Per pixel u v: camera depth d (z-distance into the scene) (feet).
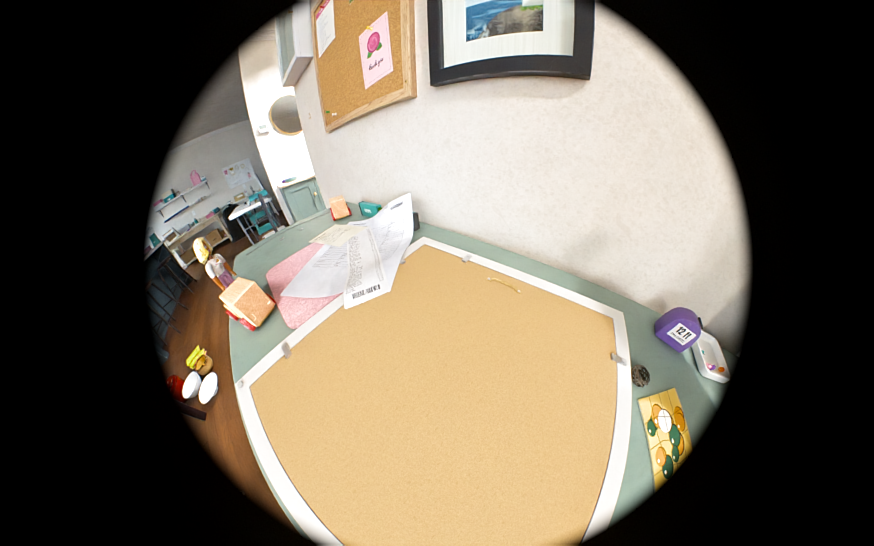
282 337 0.514
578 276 0.857
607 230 0.639
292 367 0.381
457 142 0.840
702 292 0.374
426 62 0.606
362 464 0.229
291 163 4.380
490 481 0.213
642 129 0.329
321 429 0.272
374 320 0.542
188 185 4.048
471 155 0.845
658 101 0.223
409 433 0.297
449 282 0.689
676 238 0.417
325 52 0.728
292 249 1.047
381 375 0.403
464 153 0.860
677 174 0.312
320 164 1.967
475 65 0.488
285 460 0.184
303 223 1.449
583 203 0.653
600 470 0.174
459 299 0.618
